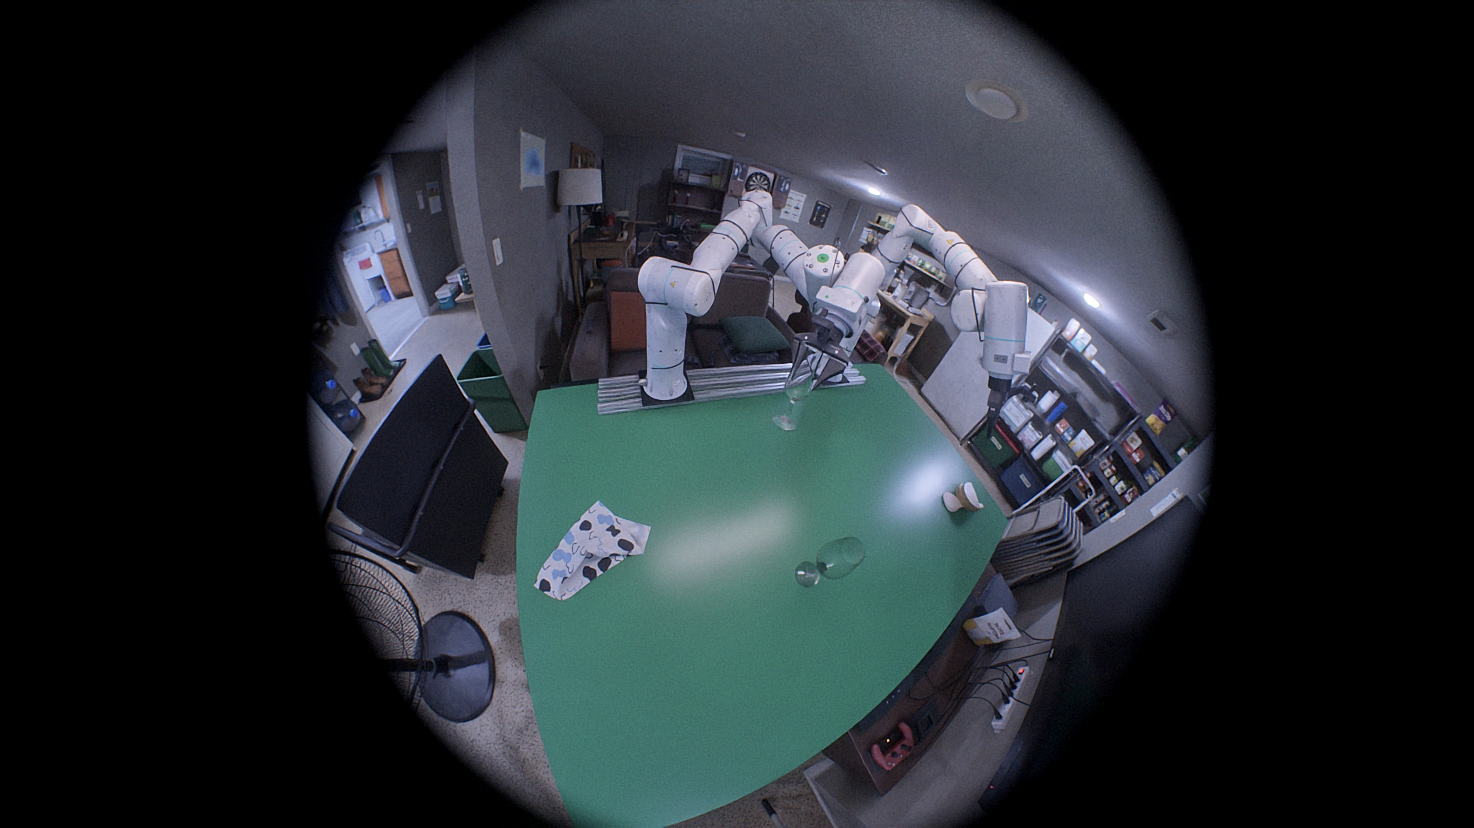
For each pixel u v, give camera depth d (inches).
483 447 33.31
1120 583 10.53
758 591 20.87
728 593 20.09
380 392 33.82
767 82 28.69
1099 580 14.54
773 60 20.93
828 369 20.25
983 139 19.64
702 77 29.15
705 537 23.34
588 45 13.95
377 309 51.84
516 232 31.69
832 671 16.39
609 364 58.28
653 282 22.86
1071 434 59.54
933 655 23.69
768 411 38.44
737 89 33.66
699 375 38.63
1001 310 14.53
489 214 21.61
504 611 26.73
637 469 26.18
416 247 47.04
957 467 41.88
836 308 19.32
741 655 16.37
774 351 74.84
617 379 33.11
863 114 31.27
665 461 27.97
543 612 13.45
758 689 14.46
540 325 50.72
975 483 40.06
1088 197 12.65
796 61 20.11
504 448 48.59
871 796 11.59
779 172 137.30
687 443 30.56
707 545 22.83
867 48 13.21
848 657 17.49
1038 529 34.57
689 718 11.58
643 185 114.90
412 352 50.67
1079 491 54.33
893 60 13.64
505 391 43.83
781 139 67.54
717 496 26.87
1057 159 12.11
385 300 56.75
